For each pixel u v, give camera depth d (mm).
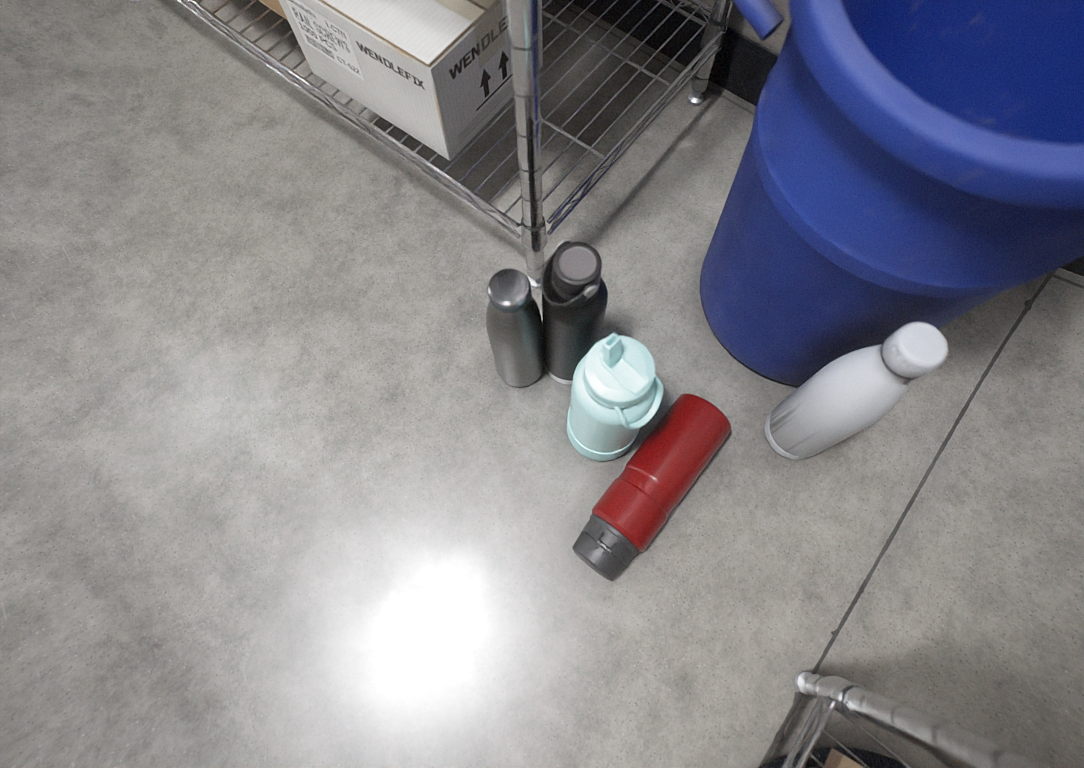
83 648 723
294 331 859
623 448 750
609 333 858
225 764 681
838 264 544
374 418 816
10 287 881
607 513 701
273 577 747
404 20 656
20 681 716
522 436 807
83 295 878
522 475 789
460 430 810
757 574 748
